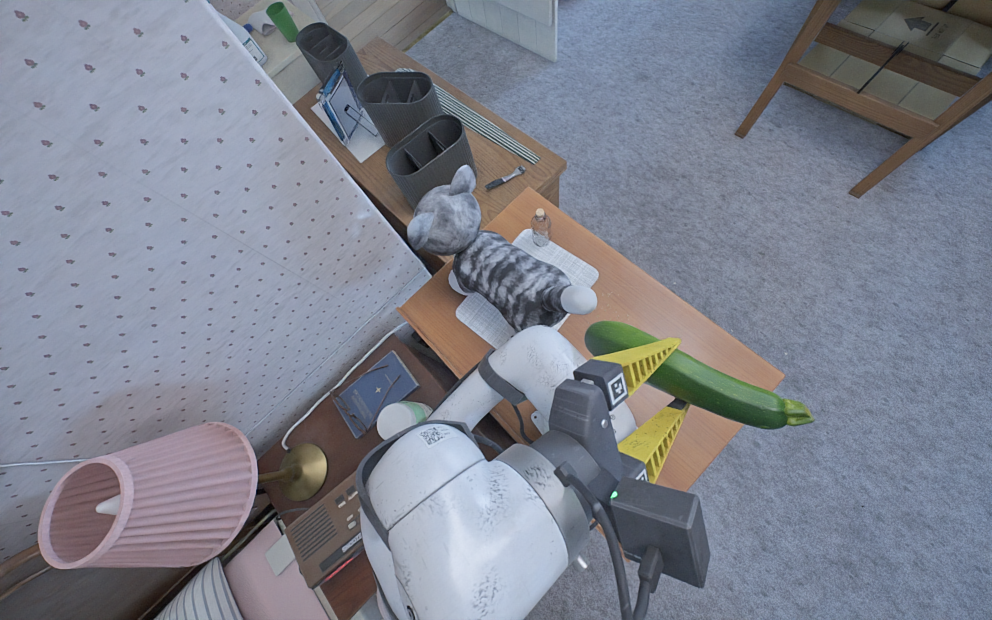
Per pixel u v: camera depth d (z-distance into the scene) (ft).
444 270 2.460
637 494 0.646
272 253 1.686
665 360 1.083
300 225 1.693
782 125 5.102
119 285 1.321
